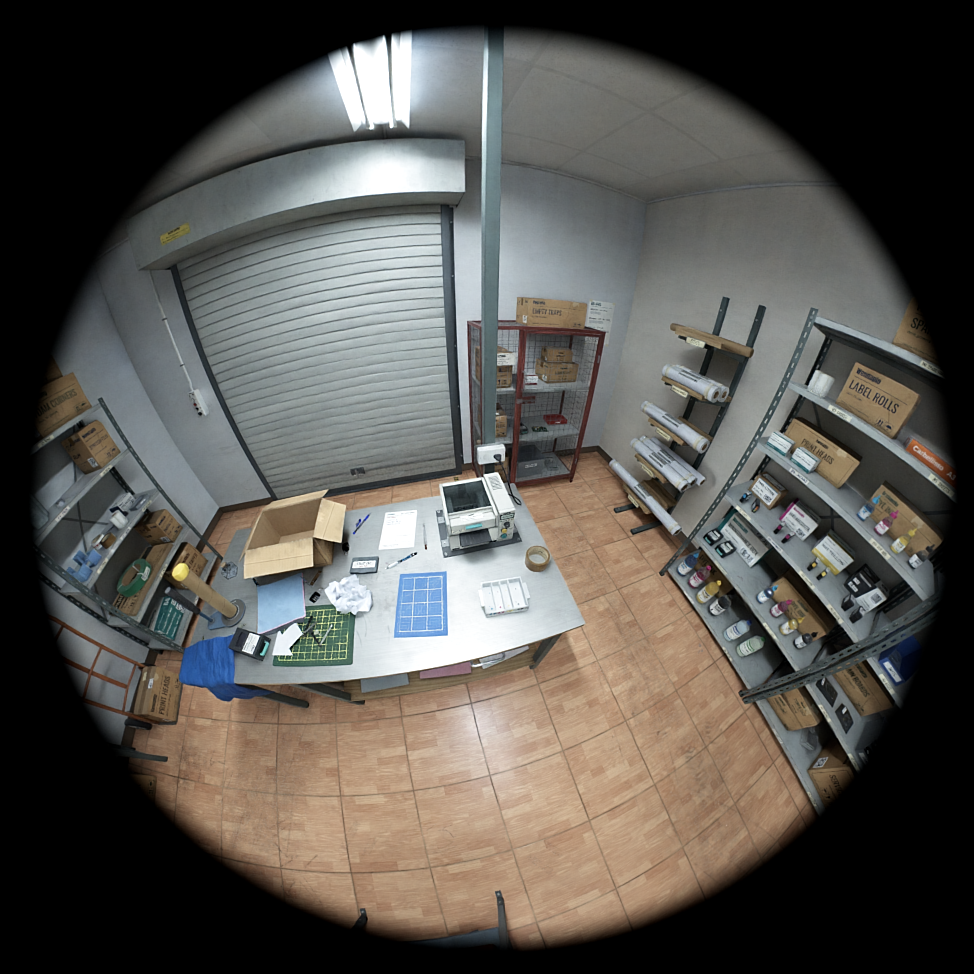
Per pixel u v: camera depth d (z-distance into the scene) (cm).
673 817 61.1
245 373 147.6
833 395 73.1
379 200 99.5
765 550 111.4
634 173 98.8
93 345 60.2
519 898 40.9
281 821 53.5
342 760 86.6
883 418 41.8
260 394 162.0
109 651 53.5
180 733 66.1
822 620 72.4
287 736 89.0
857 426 49.2
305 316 141.7
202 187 48.4
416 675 113.1
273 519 91.9
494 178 49.0
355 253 126.1
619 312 204.4
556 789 82.4
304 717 99.6
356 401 195.0
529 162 107.6
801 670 68.8
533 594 85.1
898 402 34.7
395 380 195.1
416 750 96.7
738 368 123.3
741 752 76.4
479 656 69.0
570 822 68.8
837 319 58.9
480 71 34.5
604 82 33.8
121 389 91.6
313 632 69.3
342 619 74.2
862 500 62.0
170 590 48.3
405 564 93.2
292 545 76.6
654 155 73.7
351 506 233.6
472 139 82.7
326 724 99.5
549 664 135.1
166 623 98.1
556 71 32.5
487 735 104.9
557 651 141.0
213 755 66.0
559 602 82.6
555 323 165.3
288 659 60.9
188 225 57.8
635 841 56.2
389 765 88.9
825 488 68.3
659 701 111.3
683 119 40.6
